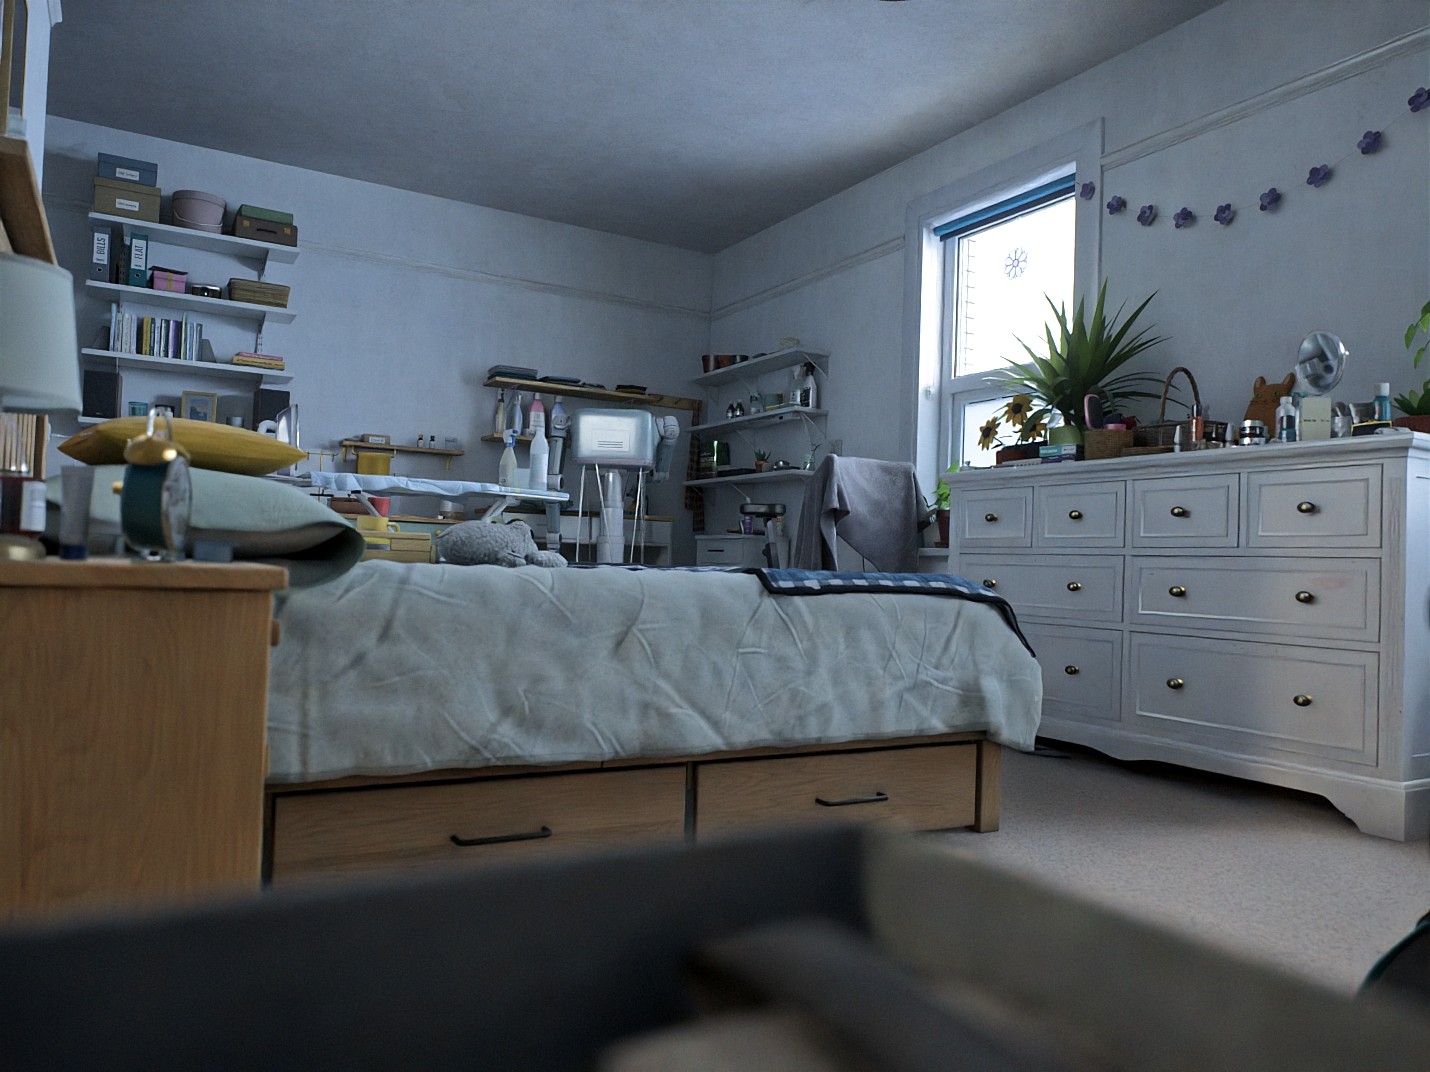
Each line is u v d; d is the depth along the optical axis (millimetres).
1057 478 3315
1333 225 3142
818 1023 174
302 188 5297
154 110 4657
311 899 192
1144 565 3024
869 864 257
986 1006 196
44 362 1019
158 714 1048
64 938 172
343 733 1583
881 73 4075
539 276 5943
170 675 1053
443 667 1671
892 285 4967
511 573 1798
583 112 4523
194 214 4823
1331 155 3157
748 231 6051
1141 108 3768
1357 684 2489
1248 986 174
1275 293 3293
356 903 197
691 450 6365
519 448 5876
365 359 5450
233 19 3833
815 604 2076
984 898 226
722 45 3899
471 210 5743
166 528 1076
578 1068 220
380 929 199
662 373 6342
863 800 2096
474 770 1725
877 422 5021
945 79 4106
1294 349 3231
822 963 199
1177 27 3651
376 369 5478
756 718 1962
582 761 1824
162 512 1069
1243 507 2765
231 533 1547
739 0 3585
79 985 173
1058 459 3415
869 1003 183
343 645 1603
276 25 3865
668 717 1862
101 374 4640
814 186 5303
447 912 206
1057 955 208
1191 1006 183
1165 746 2923
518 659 1742
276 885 1573
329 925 194
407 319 5562
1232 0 3469
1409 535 2417
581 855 222
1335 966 1581
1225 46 3484
